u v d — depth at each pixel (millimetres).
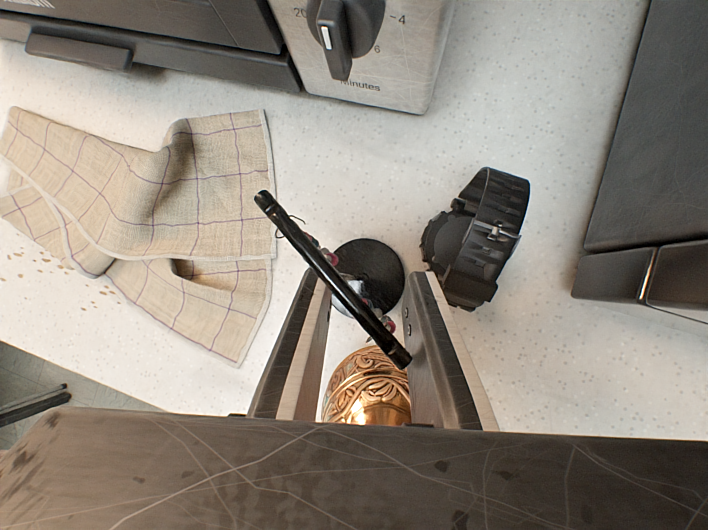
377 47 135
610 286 138
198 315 209
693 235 108
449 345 64
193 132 213
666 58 146
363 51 121
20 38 214
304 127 209
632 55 186
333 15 99
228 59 174
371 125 203
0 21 197
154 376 212
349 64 123
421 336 70
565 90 189
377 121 203
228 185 211
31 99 238
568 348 181
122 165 211
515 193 131
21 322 227
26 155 233
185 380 209
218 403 205
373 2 105
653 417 173
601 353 178
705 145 111
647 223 128
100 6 153
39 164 230
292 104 211
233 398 204
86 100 232
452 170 195
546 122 190
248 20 136
